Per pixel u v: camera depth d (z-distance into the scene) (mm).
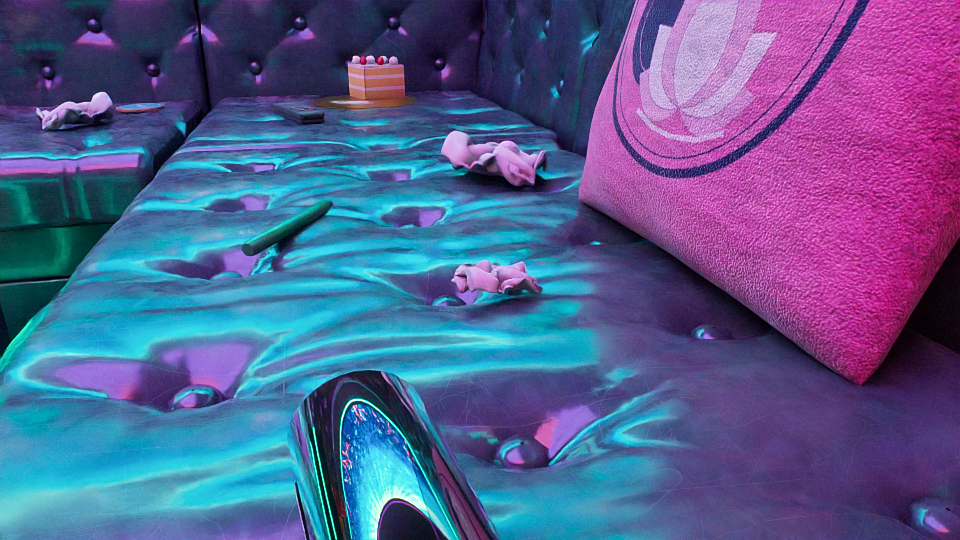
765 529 269
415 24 1655
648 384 386
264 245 577
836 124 375
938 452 333
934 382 377
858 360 370
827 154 379
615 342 426
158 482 297
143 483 296
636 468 312
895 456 331
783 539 265
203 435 331
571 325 447
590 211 704
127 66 1525
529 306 476
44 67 1494
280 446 322
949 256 469
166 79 1554
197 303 480
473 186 792
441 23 1666
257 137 1143
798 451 324
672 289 515
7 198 958
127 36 1505
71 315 456
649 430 341
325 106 1418
